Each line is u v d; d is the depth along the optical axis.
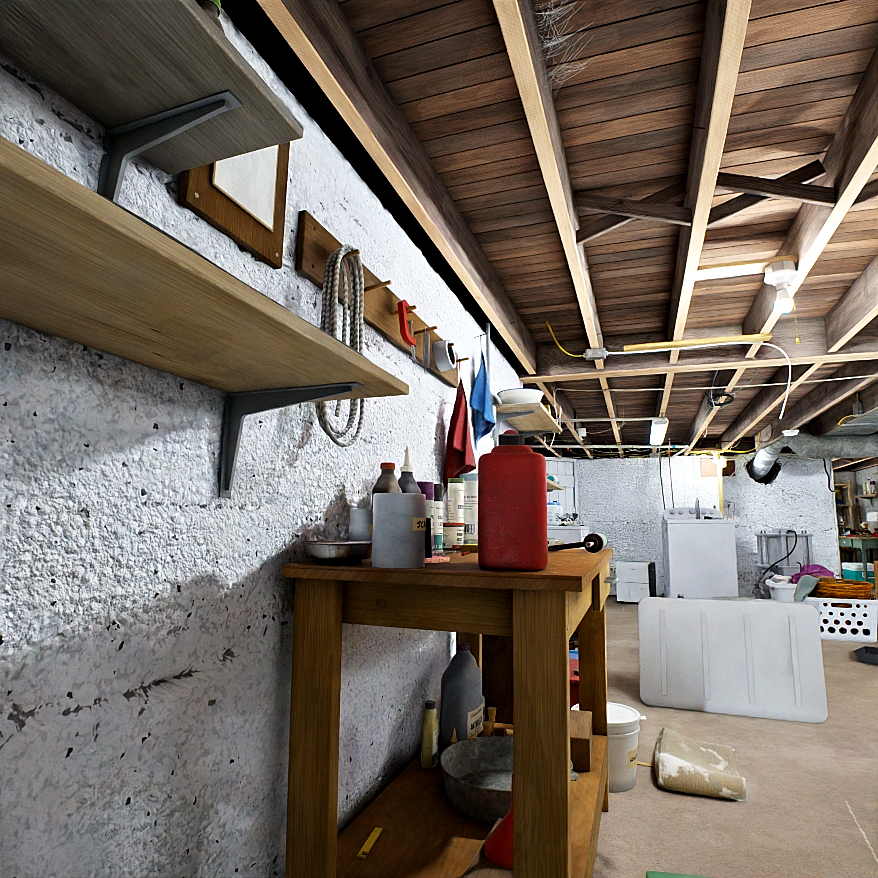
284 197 1.133
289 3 1.019
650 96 1.465
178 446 0.875
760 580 6.138
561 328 3.251
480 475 1.021
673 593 6.125
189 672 0.884
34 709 0.644
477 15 1.234
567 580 0.894
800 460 6.907
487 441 2.687
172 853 0.815
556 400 4.335
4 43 0.608
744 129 1.577
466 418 2.050
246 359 0.775
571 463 7.826
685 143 1.647
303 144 1.246
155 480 0.829
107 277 0.514
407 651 1.678
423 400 1.893
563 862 0.861
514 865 0.885
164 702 0.815
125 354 0.754
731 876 1.420
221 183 0.944
